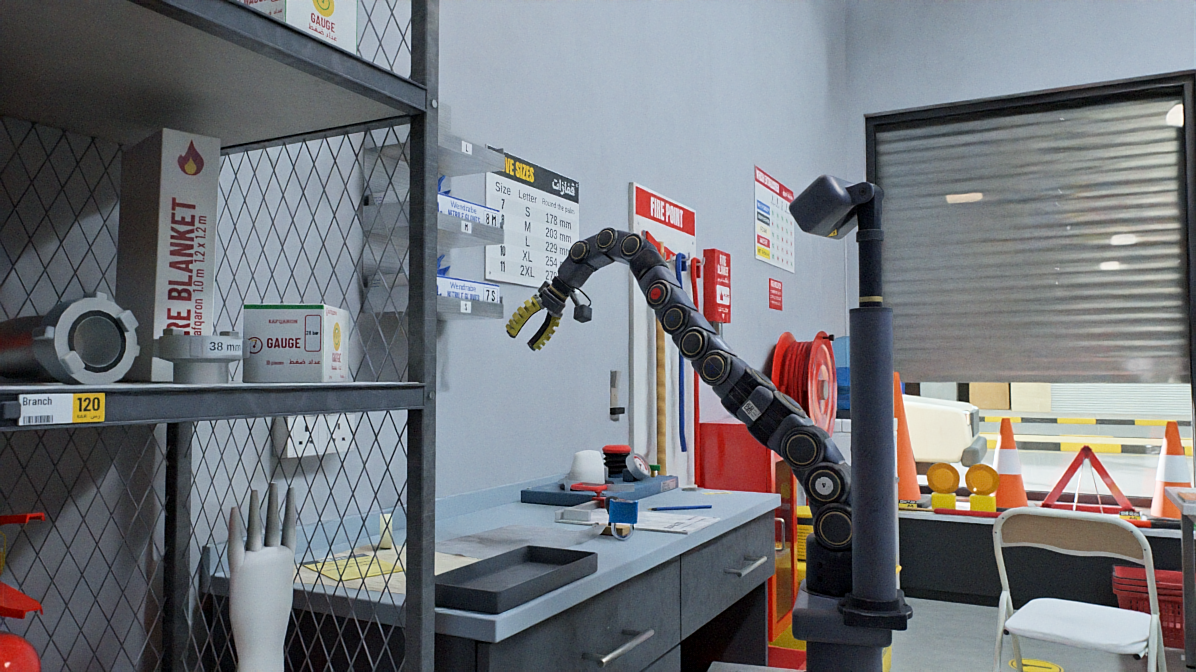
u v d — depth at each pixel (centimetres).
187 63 83.7
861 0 534.5
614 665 130.7
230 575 86.4
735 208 342.4
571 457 221.9
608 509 153.7
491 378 190.9
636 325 254.1
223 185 129.8
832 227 111.0
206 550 124.6
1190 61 453.8
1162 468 430.9
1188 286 458.8
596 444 234.2
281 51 80.0
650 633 132.1
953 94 507.6
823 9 486.4
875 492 104.1
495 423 191.9
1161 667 253.1
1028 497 488.6
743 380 122.2
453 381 178.7
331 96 93.6
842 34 531.0
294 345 86.1
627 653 134.8
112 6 70.7
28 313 104.6
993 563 436.6
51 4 70.3
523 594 107.6
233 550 86.0
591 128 235.2
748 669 138.7
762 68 379.0
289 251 140.8
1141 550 244.7
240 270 132.2
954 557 445.2
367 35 158.1
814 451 115.5
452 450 178.0
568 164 223.5
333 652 104.2
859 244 107.7
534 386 206.7
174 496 116.9
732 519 175.7
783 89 408.7
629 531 149.0
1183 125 462.7
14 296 103.3
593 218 235.2
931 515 450.4
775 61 397.5
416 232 99.1
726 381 123.7
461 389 181.1
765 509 195.9
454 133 180.7
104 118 101.6
